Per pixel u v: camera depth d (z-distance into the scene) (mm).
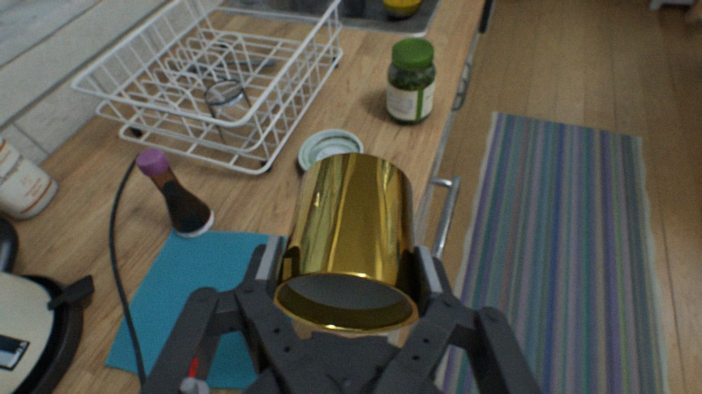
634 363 1109
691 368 1093
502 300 1262
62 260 473
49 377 366
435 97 598
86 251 478
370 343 138
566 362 1128
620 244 1345
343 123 581
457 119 1837
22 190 495
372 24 753
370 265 174
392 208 204
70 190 549
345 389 121
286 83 661
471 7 762
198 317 140
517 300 1257
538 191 1521
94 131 630
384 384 114
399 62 484
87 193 541
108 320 417
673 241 1339
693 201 1431
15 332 346
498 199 1516
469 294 1285
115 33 658
